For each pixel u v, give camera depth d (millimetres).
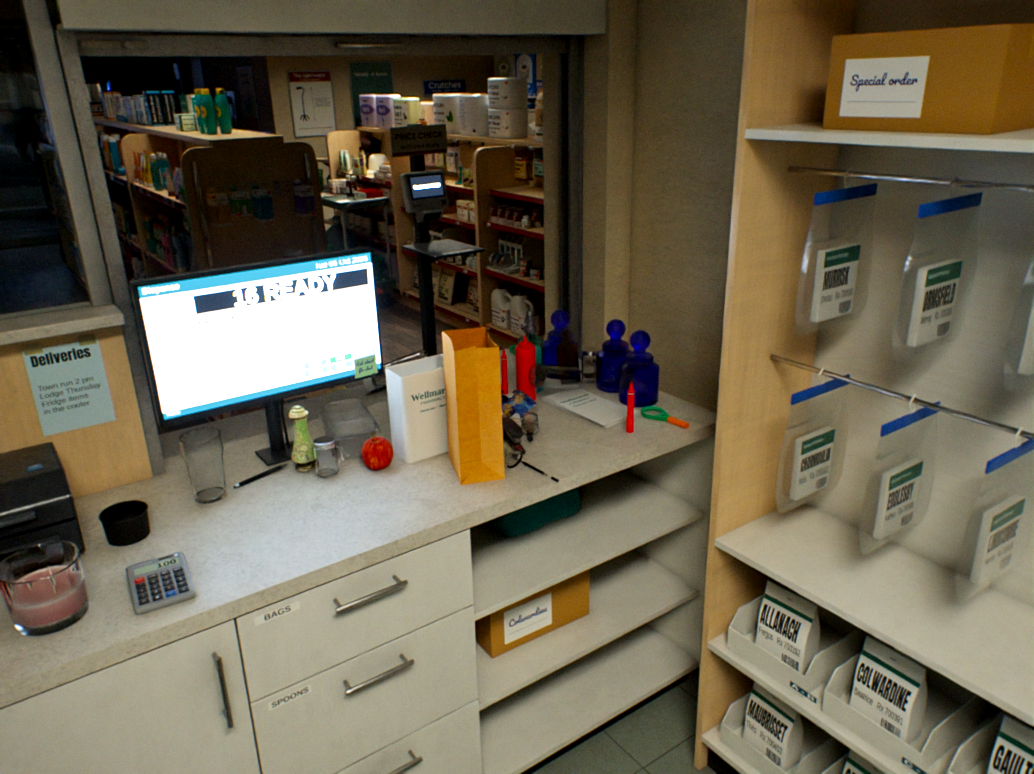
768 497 2029
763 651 1933
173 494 1815
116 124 5159
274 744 1587
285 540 1621
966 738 1751
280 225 3894
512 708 2268
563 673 2393
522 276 5277
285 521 1691
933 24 1582
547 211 2564
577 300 2530
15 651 1332
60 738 1337
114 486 1851
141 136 4548
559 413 2186
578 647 2134
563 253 2504
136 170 4510
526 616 2125
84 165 1665
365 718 1704
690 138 2151
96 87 6151
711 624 2040
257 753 1588
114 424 1813
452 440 1867
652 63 2201
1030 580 1674
